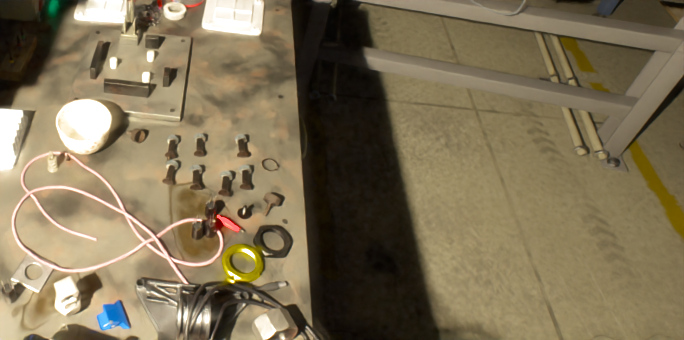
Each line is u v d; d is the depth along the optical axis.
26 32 1.201
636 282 1.660
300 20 2.576
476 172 1.953
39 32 1.200
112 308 0.750
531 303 1.621
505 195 1.884
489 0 1.838
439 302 1.629
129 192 0.904
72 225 0.863
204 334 0.693
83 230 0.856
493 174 1.945
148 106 1.022
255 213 0.871
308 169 1.977
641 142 2.032
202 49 1.150
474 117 2.134
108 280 0.798
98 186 0.913
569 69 2.226
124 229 0.856
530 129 2.086
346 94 2.235
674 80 1.742
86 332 0.747
